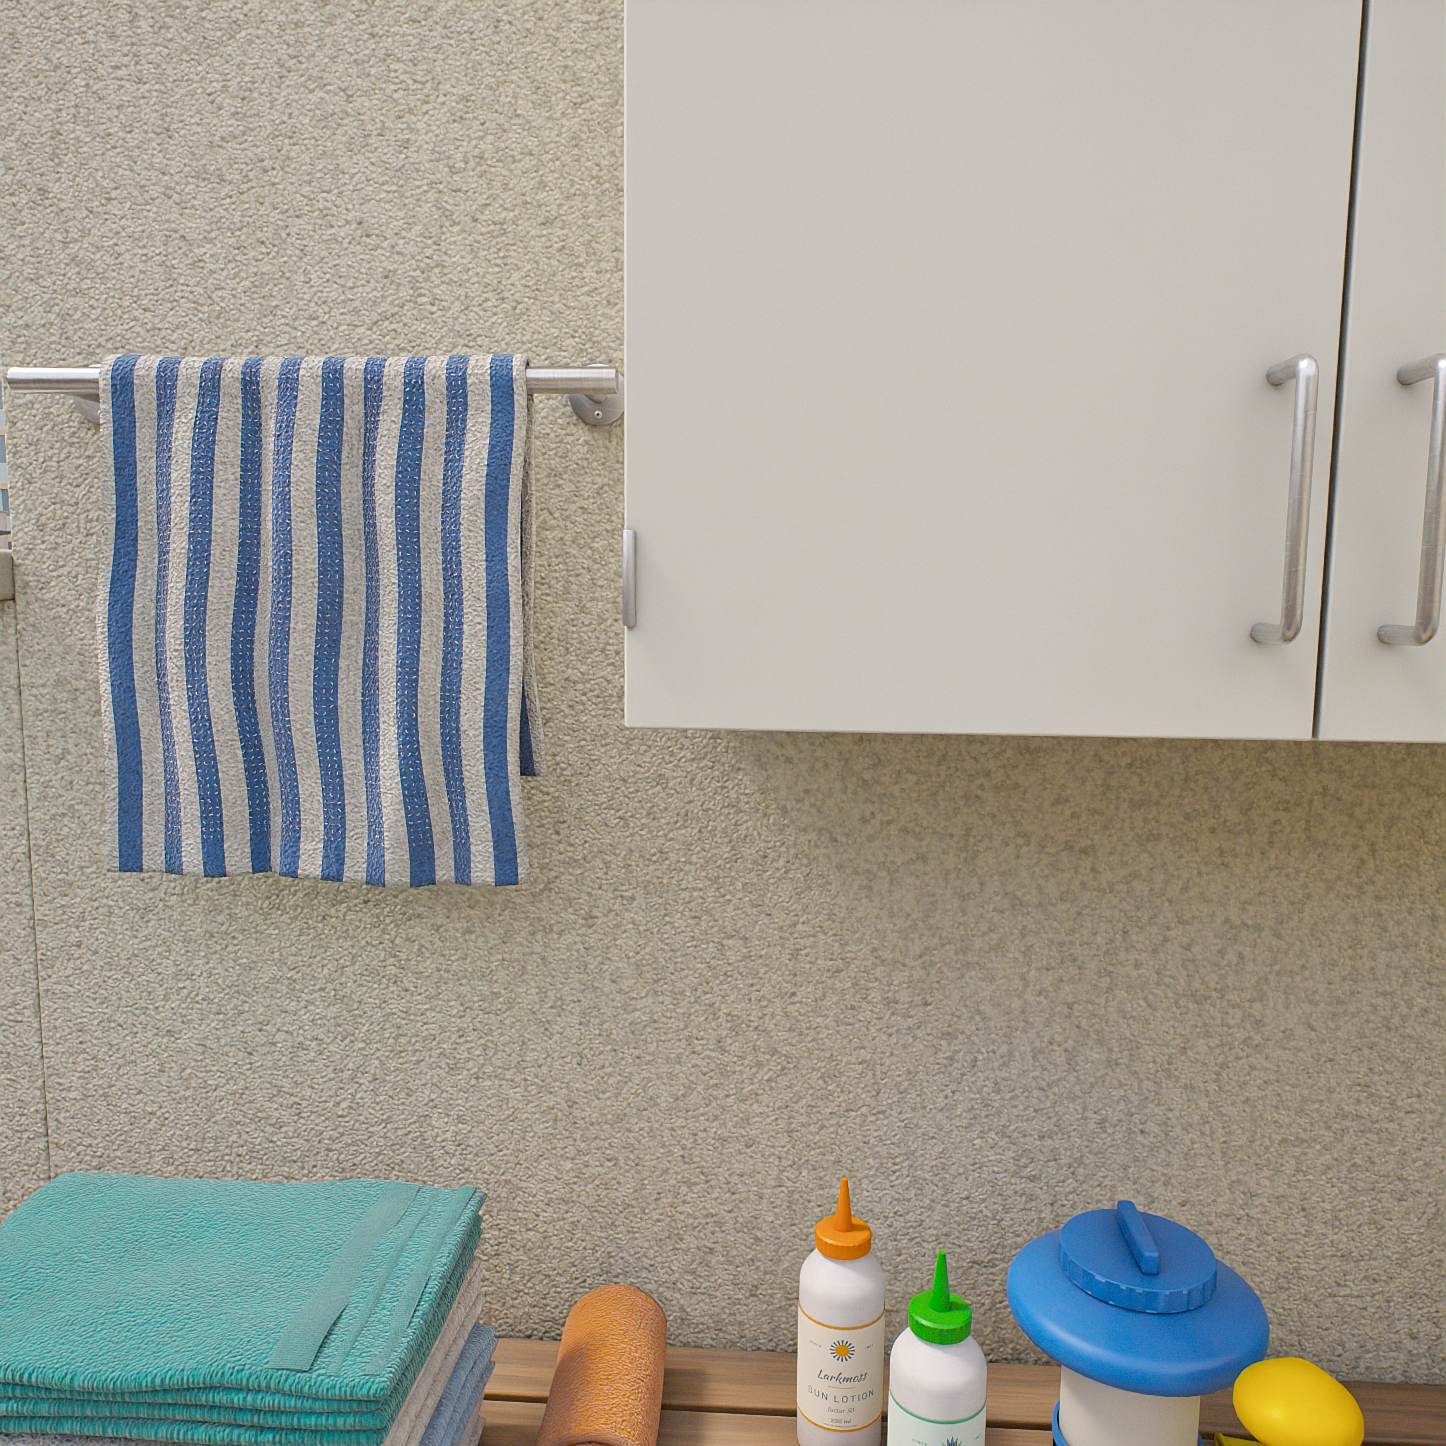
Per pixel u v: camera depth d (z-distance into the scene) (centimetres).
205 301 92.1
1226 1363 75.1
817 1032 95.9
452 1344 81.7
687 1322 99.6
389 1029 98.2
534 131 89.0
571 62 88.3
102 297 92.6
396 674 85.4
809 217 60.3
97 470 94.2
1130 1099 94.9
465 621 85.0
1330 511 60.9
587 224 89.6
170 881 97.9
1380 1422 91.1
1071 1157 95.8
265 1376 66.3
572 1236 99.4
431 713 86.2
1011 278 60.0
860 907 94.5
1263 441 60.2
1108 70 58.6
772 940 95.3
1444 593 60.5
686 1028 96.6
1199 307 59.6
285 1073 99.3
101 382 84.5
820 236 60.4
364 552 86.2
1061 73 58.7
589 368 83.4
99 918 98.7
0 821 98.3
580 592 92.9
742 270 60.8
